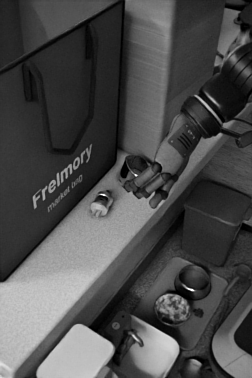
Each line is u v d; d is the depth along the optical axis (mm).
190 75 797
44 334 579
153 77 738
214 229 1995
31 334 578
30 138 567
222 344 1340
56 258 672
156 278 1787
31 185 610
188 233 1973
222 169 1866
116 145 816
